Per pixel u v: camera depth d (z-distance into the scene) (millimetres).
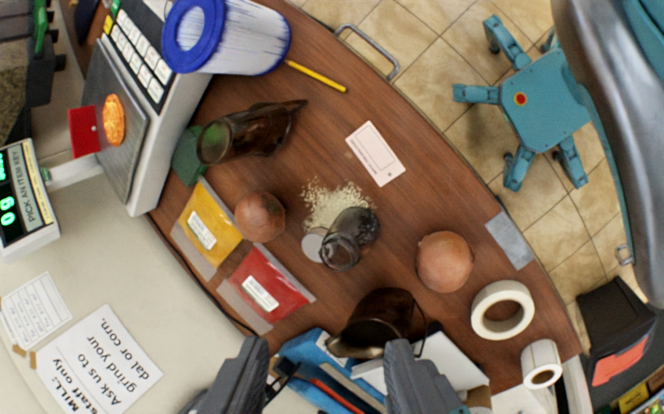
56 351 268
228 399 80
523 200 1042
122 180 423
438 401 80
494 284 325
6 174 255
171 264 591
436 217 335
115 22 336
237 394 85
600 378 609
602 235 891
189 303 561
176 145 443
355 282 416
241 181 436
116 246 508
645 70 98
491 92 775
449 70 999
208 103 413
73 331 322
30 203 287
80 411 230
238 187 443
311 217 407
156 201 529
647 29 70
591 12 114
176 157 439
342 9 1064
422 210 340
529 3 731
